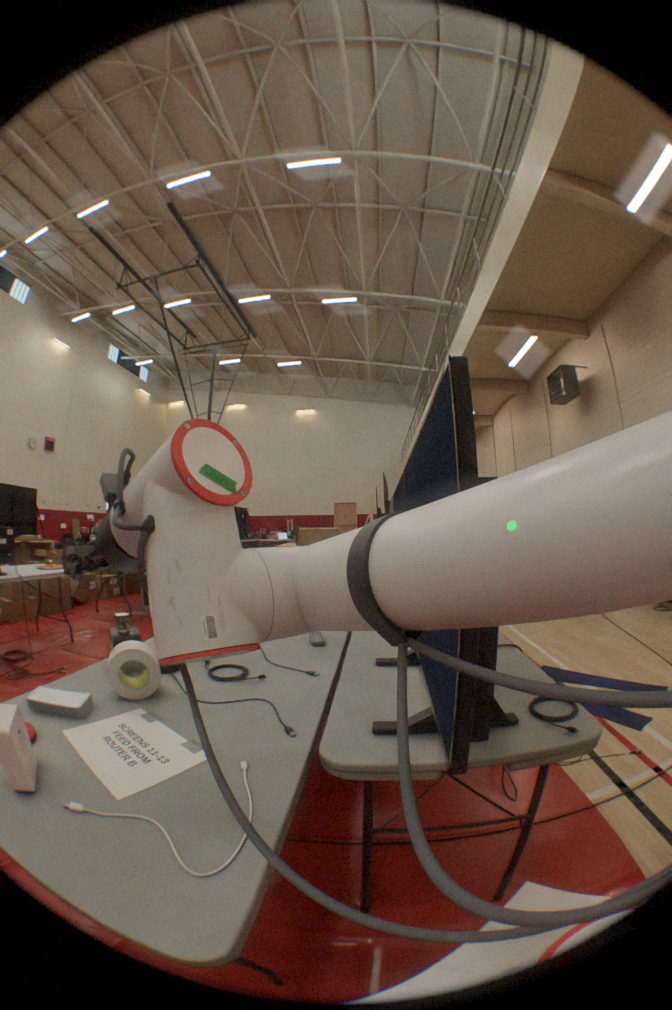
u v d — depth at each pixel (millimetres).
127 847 266
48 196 6689
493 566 143
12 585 2990
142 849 273
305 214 9603
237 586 242
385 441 23494
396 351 19087
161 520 242
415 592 178
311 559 262
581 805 873
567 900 191
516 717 628
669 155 1026
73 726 534
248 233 10644
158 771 467
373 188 8182
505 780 1188
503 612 148
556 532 121
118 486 290
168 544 235
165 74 3308
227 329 18455
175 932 139
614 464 108
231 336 19310
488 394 9113
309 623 272
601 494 109
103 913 119
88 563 359
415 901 604
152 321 17518
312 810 1112
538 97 3274
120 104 3950
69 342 14491
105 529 318
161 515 244
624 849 519
